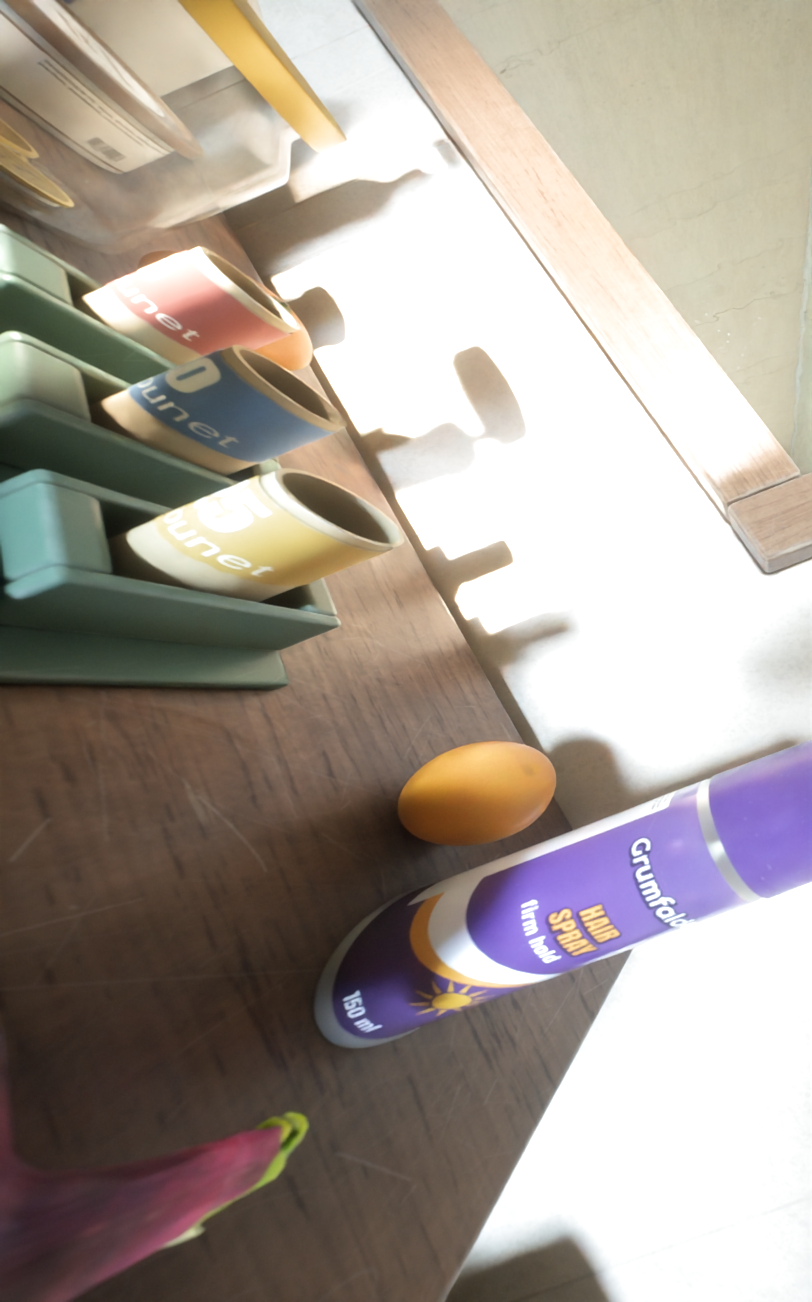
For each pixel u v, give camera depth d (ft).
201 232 0.738
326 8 0.982
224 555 0.290
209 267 0.362
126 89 0.554
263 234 0.909
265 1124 0.189
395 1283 0.243
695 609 0.729
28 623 0.258
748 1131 0.621
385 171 0.906
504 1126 0.335
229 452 0.363
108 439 0.308
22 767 0.238
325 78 0.954
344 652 0.473
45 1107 0.189
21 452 0.296
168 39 0.626
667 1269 0.606
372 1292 0.235
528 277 0.843
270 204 0.918
